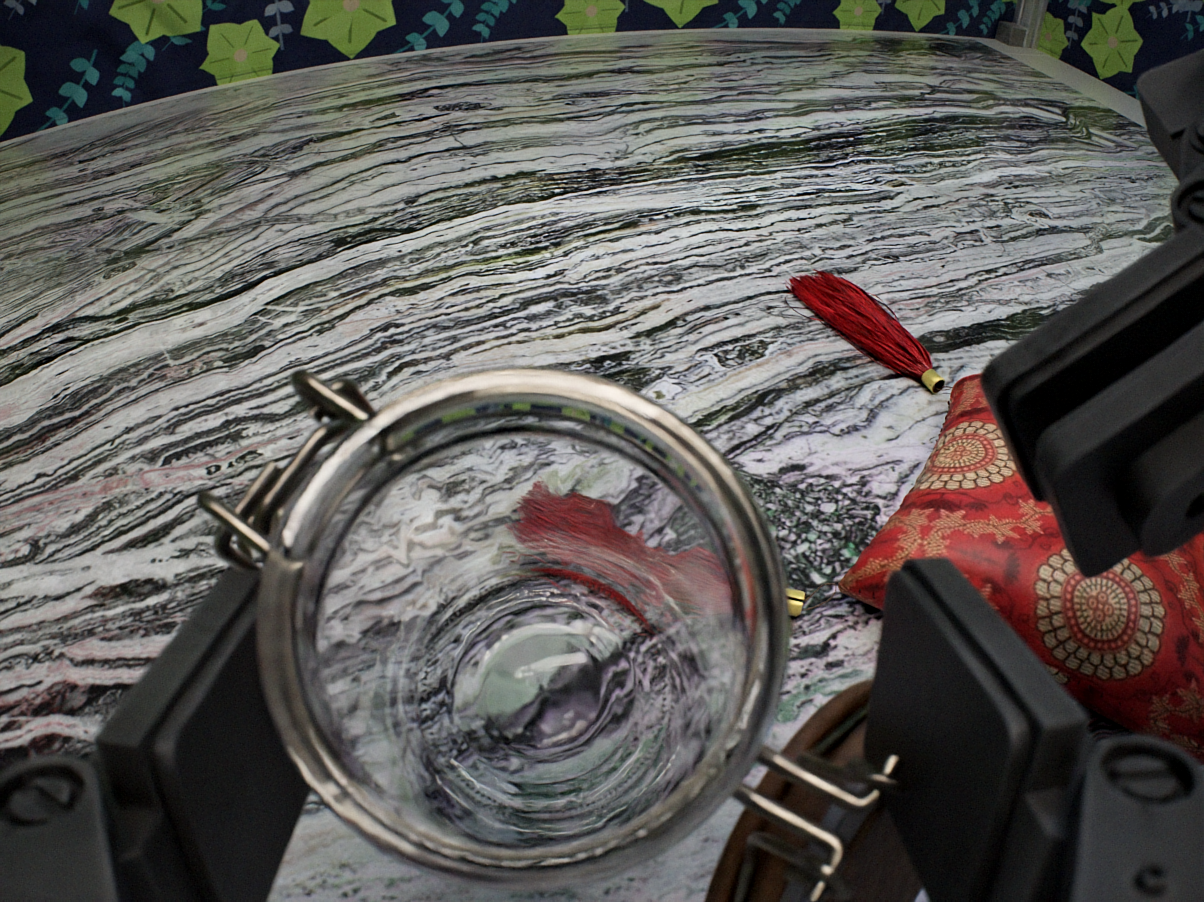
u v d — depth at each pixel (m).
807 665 0.251
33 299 0.383
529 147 0.525
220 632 0.086
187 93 0.630
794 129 0.581
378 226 0.439
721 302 0.397
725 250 0.435
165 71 0.610
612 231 0.443
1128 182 0.593
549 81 0.630
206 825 0.073
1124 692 0.218
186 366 0.343
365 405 0.116
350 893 0.191
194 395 0.329
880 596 0.254
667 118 0.578
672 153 0.529
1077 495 0.099
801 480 0.310
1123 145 0.671
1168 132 0.118
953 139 0.604
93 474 0.292
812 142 0.564
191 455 0.303
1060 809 0.067
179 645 0.082
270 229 0.435
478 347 0.360
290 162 0.504
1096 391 0.107
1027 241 0.479
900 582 0.100
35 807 0.059
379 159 0.506
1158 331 0.101
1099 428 0.093
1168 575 0.227
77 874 0.052
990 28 0.935
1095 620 0.220
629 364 0.357
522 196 0.470
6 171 0.518
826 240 0.452
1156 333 0.101
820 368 0.362
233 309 0.377
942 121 0.635
